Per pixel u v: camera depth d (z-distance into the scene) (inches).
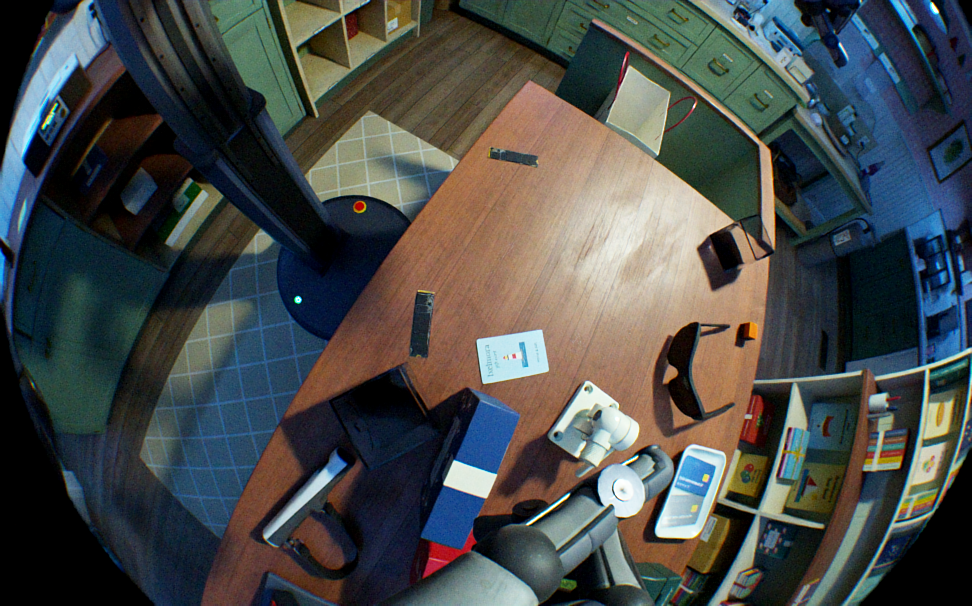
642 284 17.63
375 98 60.86
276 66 38.29
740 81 54.84
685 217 20.55
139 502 17.72
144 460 23.19
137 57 6.39
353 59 57.75
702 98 27.08
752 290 19.99
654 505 12.86
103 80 12.75
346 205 40.87
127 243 25.84
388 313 13.77
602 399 14.25
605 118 24.54
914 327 44.93
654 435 14.44
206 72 10.81
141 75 7.23
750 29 48.90
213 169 14.67
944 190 37.85
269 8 32.85
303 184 25.04
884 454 17.39
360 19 58.08
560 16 64.97
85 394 15.69
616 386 15.03
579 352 15.27
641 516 12.50
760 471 39.67
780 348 64.26
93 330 19.31
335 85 57.18
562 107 21.33
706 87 60.93
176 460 26.68
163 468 24.68
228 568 6.13
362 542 9.44
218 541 23.10
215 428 32.08
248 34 30.00
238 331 39.03
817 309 74.55
